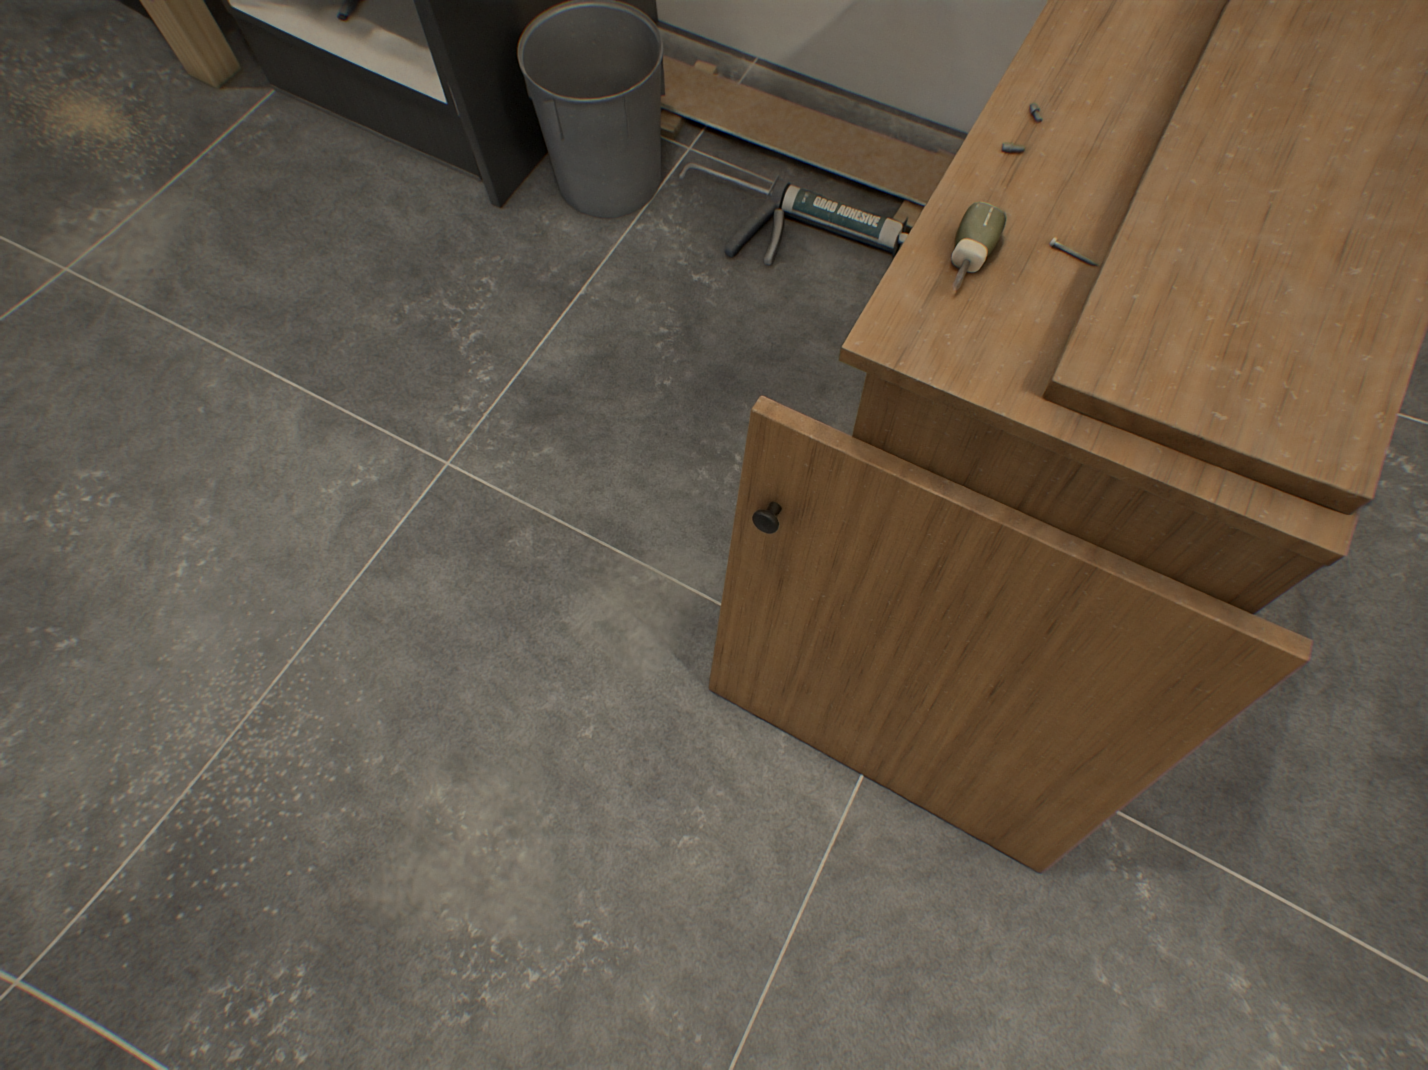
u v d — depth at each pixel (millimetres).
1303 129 812
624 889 1222
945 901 1212
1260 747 1300
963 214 812
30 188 1781
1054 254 790
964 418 753
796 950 1188
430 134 1760
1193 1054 1142
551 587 1416
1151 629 810
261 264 1708
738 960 1184
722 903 1213
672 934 1198
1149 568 792
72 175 1799
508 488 1495
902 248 796
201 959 1197
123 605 1411
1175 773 1284
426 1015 1162
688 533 1455
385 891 1226
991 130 857
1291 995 1171
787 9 1827
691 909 1210
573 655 1366
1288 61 848
